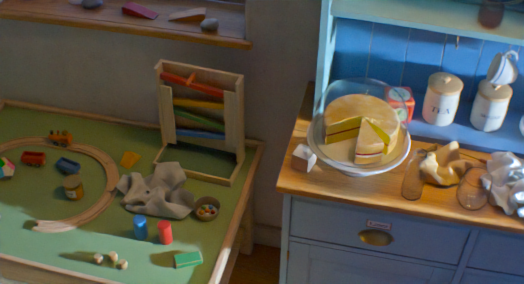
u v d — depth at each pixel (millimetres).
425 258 1908
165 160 2322
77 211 2157
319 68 1852
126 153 2307
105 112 2482
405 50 1981
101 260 1997
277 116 2296
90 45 2274
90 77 2378
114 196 2197
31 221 2122
